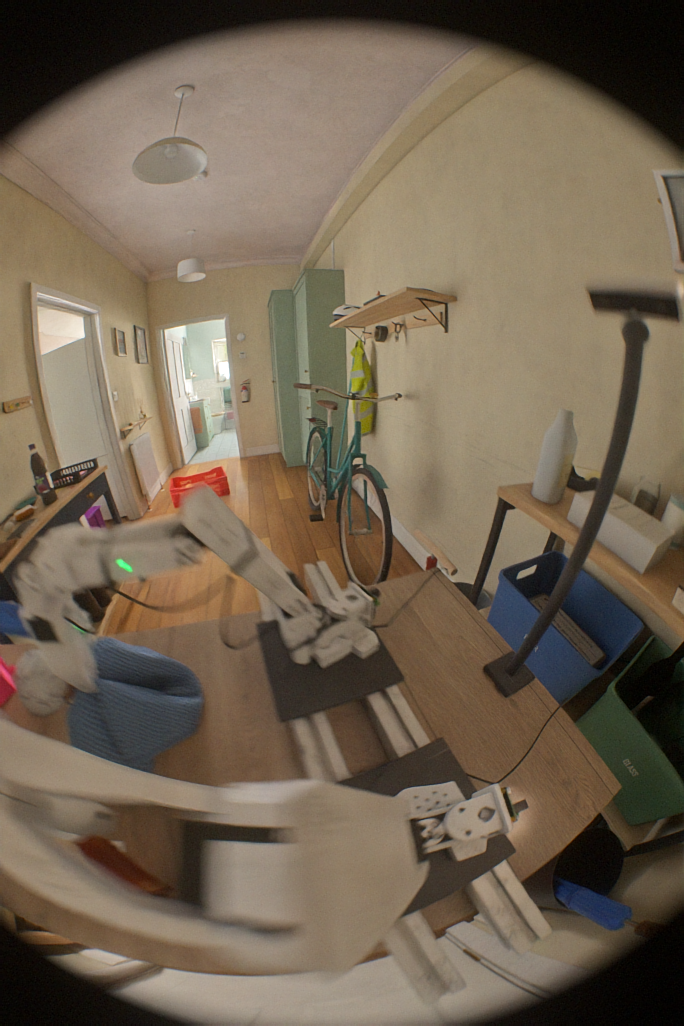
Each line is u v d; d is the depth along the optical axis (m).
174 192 0.924
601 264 0.333
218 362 5.509
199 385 5.479
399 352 1.516
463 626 0.437
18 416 0.841
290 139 0.627
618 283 0.099
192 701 0.308
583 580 0.664
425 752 0.236
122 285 1.761
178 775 0.236
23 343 0.750
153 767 0.237
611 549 0.376
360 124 0.504
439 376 1.233
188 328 4.748
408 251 1.083
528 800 0.189
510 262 0.609
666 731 0.305
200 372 5.342
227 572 1.779
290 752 0.279
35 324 0.786
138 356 2.436
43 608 0.141
